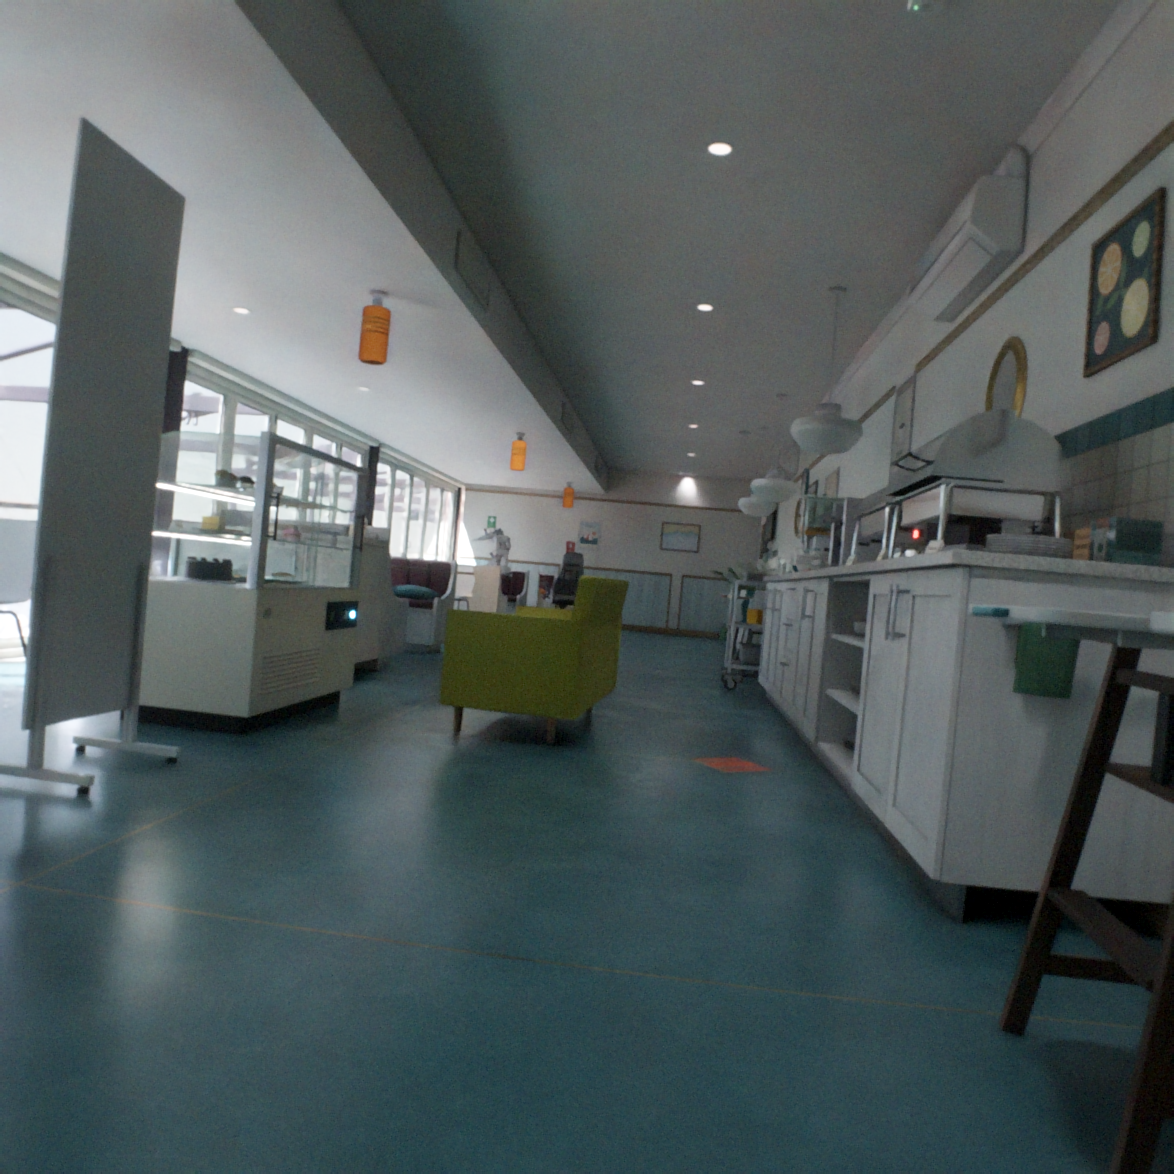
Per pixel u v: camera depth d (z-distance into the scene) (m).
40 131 3.237
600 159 4.083
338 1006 1.495
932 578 2.405
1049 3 2.697
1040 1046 1.546
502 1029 1.471
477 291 5.269
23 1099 1.140
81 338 2.667
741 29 3.014
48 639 2.616
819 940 1.984
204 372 7.098
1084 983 1.837
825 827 3.003
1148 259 2.499
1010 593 2.138
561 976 1.694
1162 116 2.479
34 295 5.137
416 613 7.772
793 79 3.287
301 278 4.828
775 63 3.196
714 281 5.587
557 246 5.228
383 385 7.590
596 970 1.735
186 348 6.718
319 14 2.900
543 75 3.416
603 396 9.376
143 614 3.096
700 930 1.990
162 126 3.150
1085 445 2.860
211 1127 1.133
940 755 2.192
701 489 15.097
